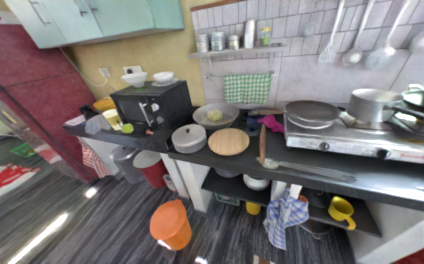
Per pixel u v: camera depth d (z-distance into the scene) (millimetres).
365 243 807
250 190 982
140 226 1253
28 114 1203
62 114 1393
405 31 655
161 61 1177
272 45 747
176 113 1019
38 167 2091
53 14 889
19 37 1114
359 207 821
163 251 1084
